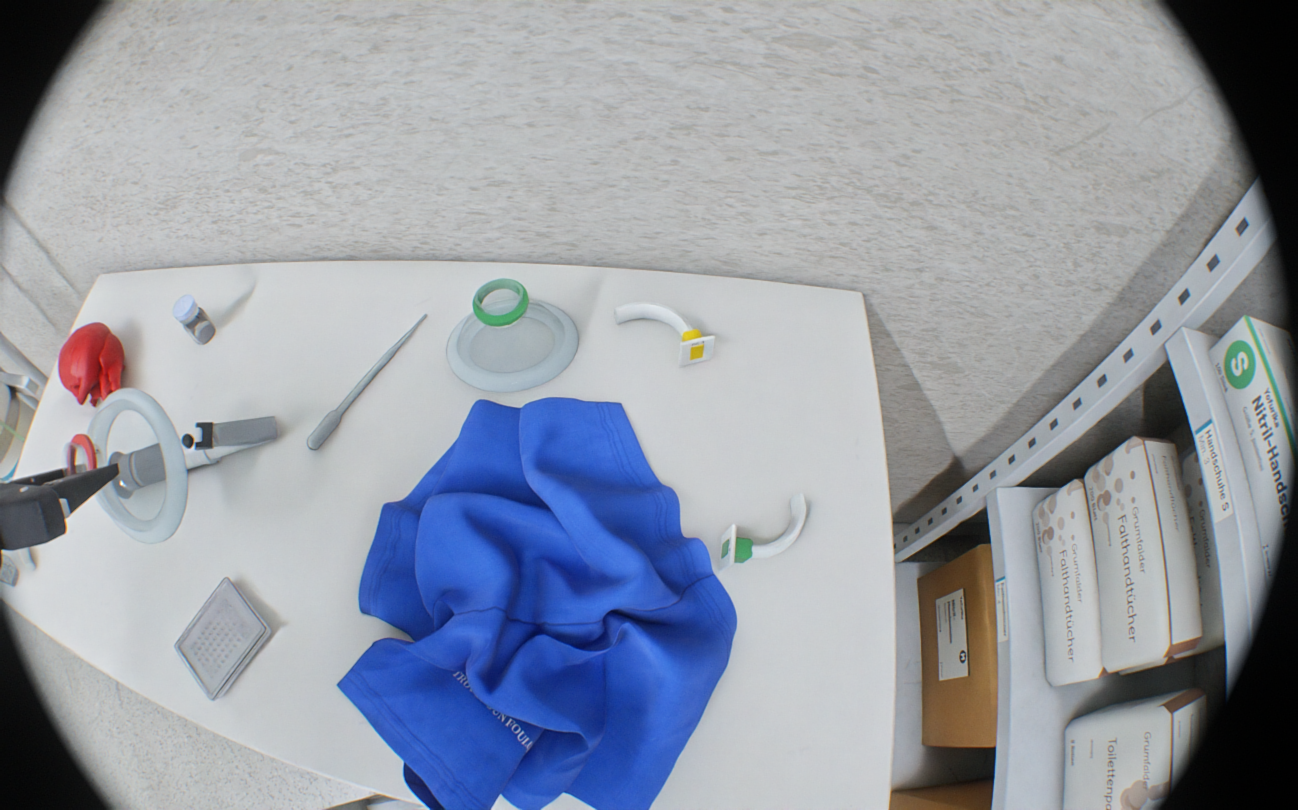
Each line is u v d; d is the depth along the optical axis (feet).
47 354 2.555
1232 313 1.415
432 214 1.594
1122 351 1.443
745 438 1.475
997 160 1.210
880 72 1.076
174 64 1.021
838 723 1.136
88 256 1.701
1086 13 0.770
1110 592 1.522
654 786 1.032
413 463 1.425
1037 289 1.594
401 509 1.302
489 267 1.728
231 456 1.412
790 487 1.413
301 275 1.725
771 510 1.385
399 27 1.051
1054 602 1.859
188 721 2.983
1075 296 1.582
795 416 1.506
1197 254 1.247
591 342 1.602
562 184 1.481
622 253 1.704
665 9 1.018
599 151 1.377
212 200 1.502
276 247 1.720
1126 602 1.418
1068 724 1.685
